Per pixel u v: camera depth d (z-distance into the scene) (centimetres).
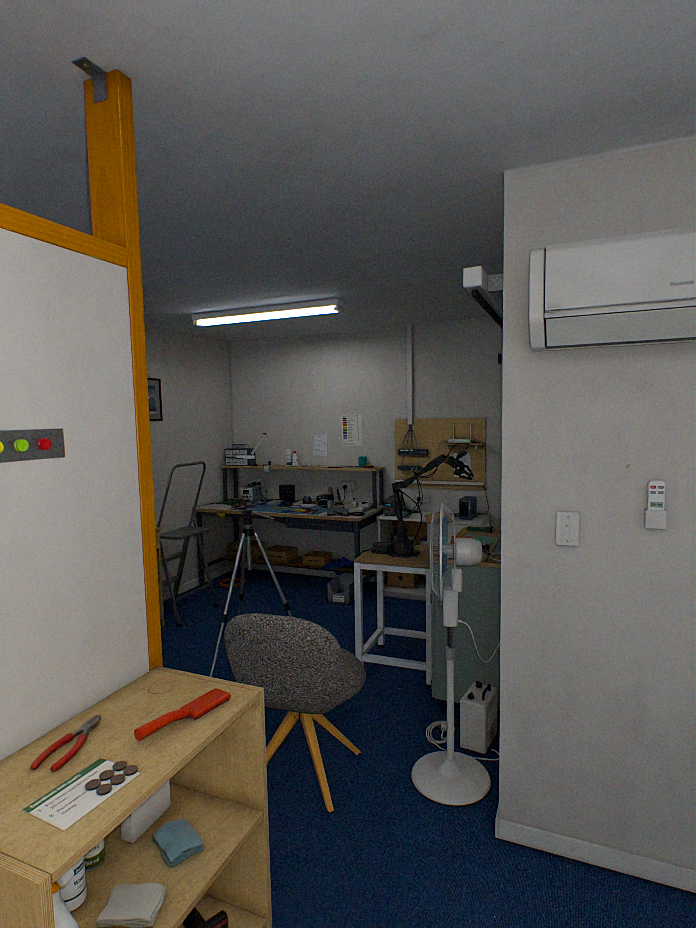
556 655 190.3
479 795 223.8
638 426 173.6
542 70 127.9
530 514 189.2
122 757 102.3
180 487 495.1
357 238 246.6
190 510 508.5
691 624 173.2
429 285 338.8
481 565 272.2
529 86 134.1
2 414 101.6
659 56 123.7
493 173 182.4
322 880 186.8
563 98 139.5
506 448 190.2
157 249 257.1
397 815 216.5
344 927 169.5
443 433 480.1
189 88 132.4
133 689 128.0
